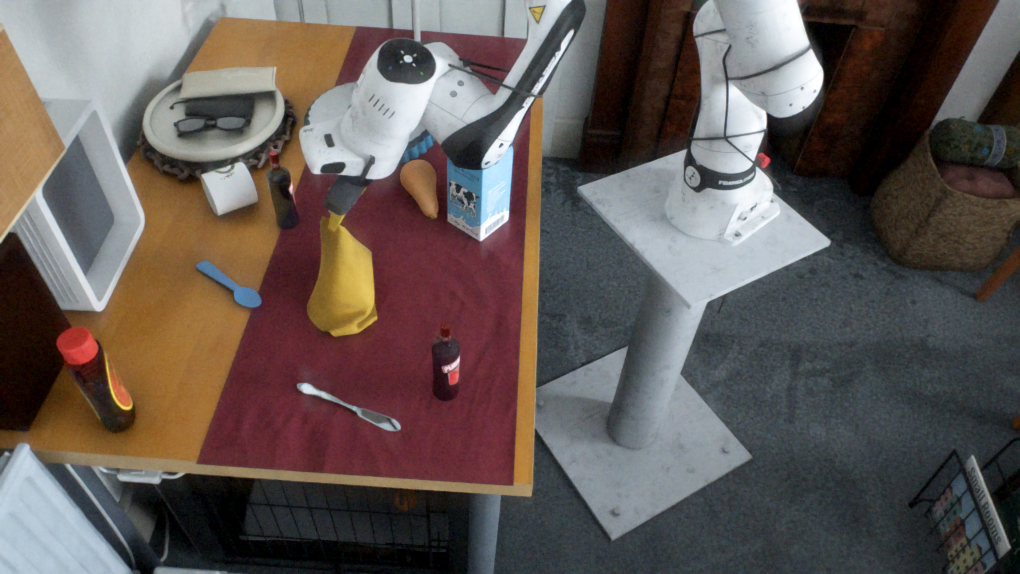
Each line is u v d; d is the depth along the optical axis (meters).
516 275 1.290
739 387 2.070
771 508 1.829
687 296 1.247
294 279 1.250
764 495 1.851
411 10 2.311
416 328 1.197
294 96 1.605
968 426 2.030
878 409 2.050
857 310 2.297
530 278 1.288
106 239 1.266
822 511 1.831
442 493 1.774
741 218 1.331
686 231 1.347
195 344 1.148
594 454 1.885
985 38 2.319
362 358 1.150
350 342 1.169
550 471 1.859
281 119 1.476
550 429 1.926
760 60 1.054
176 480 1.344
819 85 1.071
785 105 1.071
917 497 1.816
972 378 2.145
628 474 1.853
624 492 1.819
